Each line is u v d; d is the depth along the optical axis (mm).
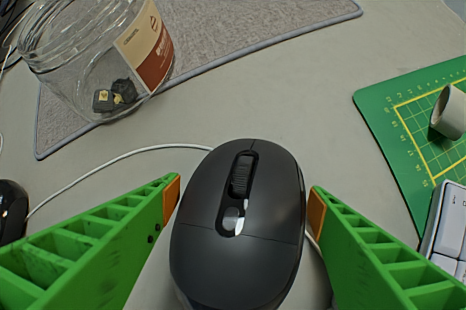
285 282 97
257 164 118
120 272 60
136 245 72
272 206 103
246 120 158
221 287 92
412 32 167
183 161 154
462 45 155
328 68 164
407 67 155
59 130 181
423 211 115
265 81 167
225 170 115
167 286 127
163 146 159
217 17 198
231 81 172
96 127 178
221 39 186
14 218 143
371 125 140
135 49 137
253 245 95
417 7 179
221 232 99
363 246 61
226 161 119
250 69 173
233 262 93
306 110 154
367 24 176
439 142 127
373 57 162
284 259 96
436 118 131
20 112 211
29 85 226
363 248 60
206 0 211
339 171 136
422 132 132
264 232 97
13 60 268
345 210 92
